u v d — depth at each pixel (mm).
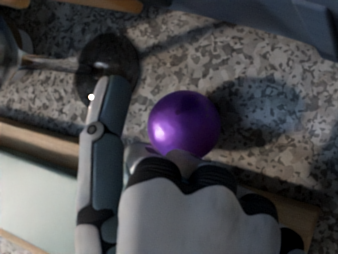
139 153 142
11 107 279
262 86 225
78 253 125
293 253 145
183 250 121
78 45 251
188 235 124
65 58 256
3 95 279
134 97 247
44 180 240
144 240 116
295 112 223
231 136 236
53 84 263
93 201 131
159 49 236
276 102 225
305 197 231
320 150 224
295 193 233
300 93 220
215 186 131
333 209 228
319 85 216
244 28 220
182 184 129
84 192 132
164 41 234
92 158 136
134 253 114
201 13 207
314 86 217
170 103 200
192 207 127
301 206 220
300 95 220
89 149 136
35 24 258
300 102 221
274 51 219
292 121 224
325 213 230
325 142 222
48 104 268
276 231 142
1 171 251
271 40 218
